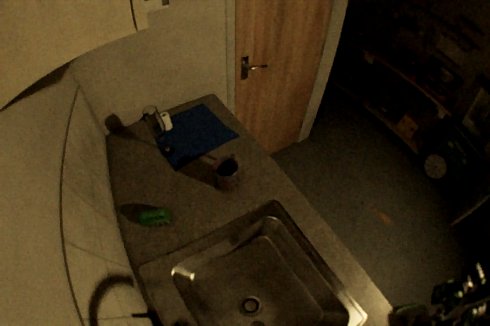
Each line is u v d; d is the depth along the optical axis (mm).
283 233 591
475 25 588
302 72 1319
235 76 1053
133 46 637
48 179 262
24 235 135
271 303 544
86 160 493
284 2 834
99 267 302
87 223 351
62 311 124
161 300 410
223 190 657
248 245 692
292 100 1495
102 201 502
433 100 1355
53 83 364
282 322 493
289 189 663
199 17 698
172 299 416
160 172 696
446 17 951
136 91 784
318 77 1436
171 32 686
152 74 775
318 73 1403
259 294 568
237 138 814
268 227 651
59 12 123
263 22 879
